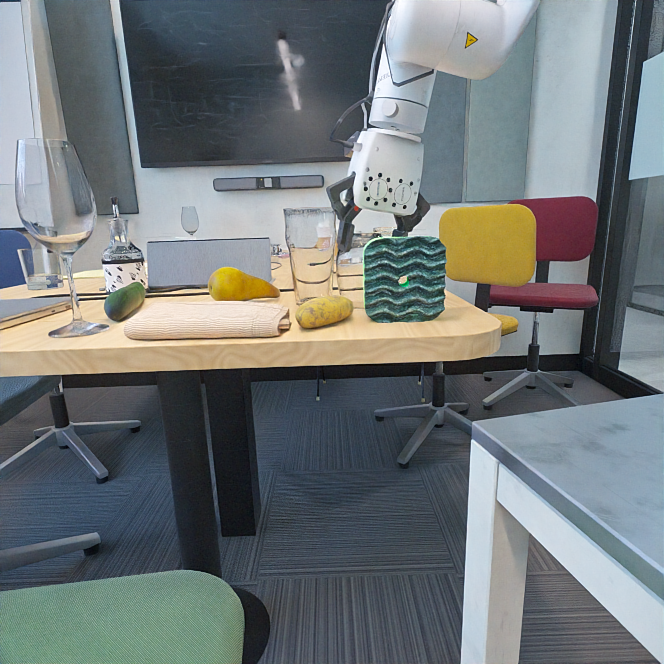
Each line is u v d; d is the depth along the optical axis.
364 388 2.343
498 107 2.146
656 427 0.339
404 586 1.064
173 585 0.531
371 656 0.896
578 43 2.104
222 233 2.304
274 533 1.262
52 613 0.495
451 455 1.647
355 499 1.405
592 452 0.306
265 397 2.267
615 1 2.063
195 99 2.064
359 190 0.587
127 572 1.138
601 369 2.281
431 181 2.227
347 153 0.681
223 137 2.105
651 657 0.875
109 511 1.388
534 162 2.232
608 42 2.104
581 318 2.432
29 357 0.485
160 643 0.454
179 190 2.250
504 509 0.343
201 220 2.287
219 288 0.672
